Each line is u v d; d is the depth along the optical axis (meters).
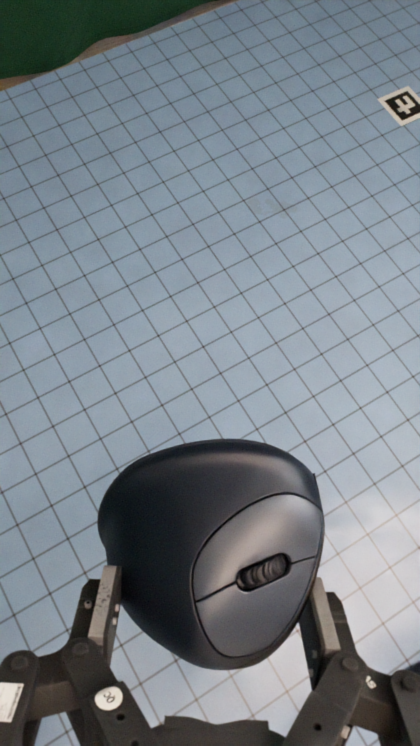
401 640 0.536
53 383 0.618
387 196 0.727
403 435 0.610
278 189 0.725
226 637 0.203
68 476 0.582
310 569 0.214
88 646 0.188
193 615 0.203
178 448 0.228
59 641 0.525
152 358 0.633
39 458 0.587
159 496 0.223
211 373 0.629
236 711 0.510
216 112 0.769
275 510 0.214
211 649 0.203
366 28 0.840
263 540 0.209
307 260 0.687
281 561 0.212
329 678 0.182
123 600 0.233
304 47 0.821
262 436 0.604
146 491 0.228
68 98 0.769
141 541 0.223
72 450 0.592
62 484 0.578
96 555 0.554
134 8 0.785
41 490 0.575
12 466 0.583
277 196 0.721
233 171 0.733
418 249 0.699
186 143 0.747
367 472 0.594
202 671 0.520
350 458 0.599
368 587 0.552
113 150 0.738
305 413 0.616
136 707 0.163
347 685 0.180
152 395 0.617
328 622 0.205
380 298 0.671
